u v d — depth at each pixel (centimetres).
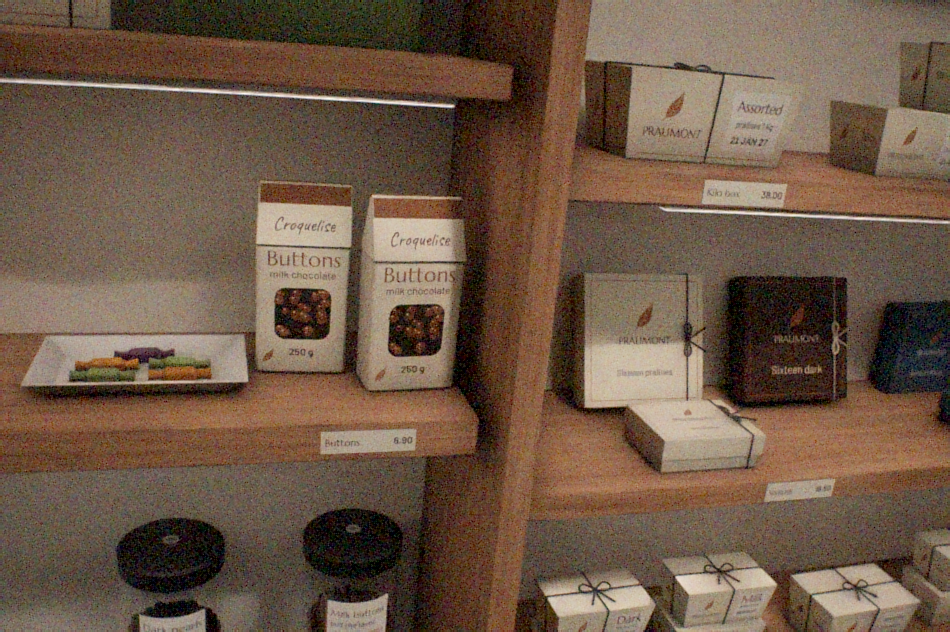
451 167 97.5
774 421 107.4
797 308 111.4
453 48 94.1
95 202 89.3
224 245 94.3
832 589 116.8
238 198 93.1
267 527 106.9
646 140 84.0
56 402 76.4
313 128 92.9
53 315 91.8
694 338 107.1
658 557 125.5
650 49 100.1
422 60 69.8
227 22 78.8
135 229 91.2
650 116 83.0
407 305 82.9
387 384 85.0
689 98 83.2
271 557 108.4
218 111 89.7
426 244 82.2
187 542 93.6
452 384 87.7
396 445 80.3
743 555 115.2
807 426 106.8
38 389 76.0
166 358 84.5
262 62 66.5
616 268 108.2
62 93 85.0
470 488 90.4
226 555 106.6
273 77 67.0
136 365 83.1
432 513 106.5
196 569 89.7
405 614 116.7
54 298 91.2
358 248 98.5
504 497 80.7
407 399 84.2
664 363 106.0
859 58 107.9
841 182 83.2
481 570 86.7
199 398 80.1
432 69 70.1
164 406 77.8
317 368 87.9
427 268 82.3
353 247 98.3
